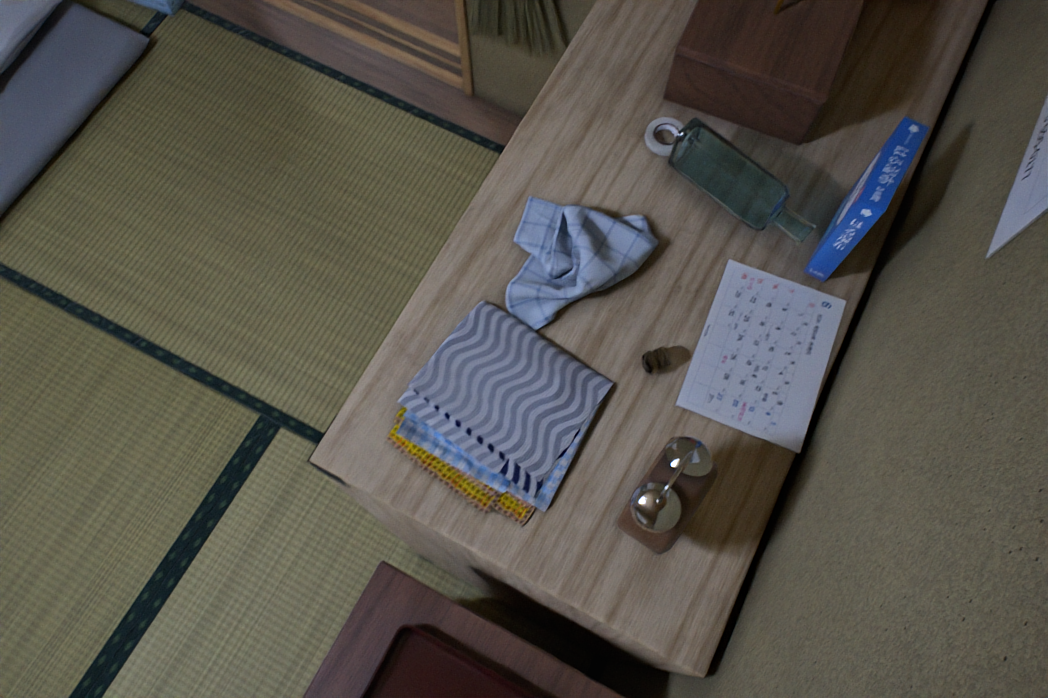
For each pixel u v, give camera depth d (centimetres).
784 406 80.1
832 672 47.3
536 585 74.4
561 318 83.7
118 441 173.4
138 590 162.5
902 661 39.6
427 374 79.1
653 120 92.4
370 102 204.6
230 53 210.0
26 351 180.8
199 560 164.5
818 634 52.4
